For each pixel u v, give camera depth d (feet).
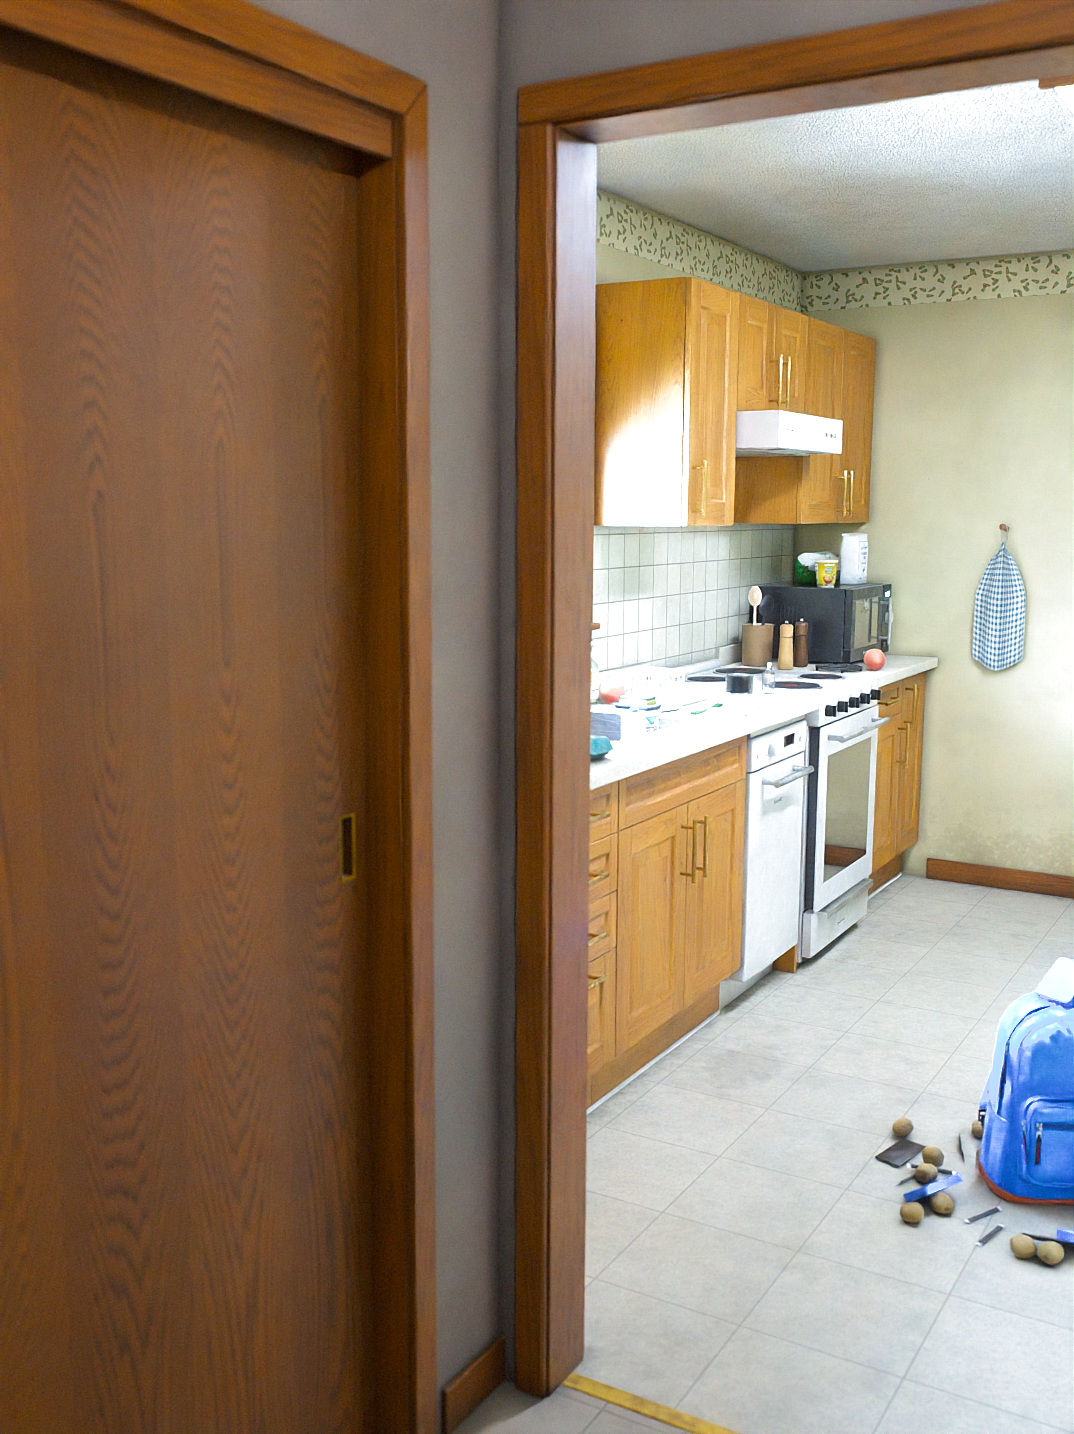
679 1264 9.149
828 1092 11.852
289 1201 6.507
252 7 5.316
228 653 5.856
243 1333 6.302
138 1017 5.586
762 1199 10.014
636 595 15.121
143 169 5.248
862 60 5.921
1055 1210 9.873
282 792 6.225
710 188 13.698
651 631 15.511
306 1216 6.627
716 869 12.801
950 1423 7.570
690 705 13.753
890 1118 11.352
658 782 11.598
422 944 6.829
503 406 7.102
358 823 6.722
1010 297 17.260
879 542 18.497
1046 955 15.513
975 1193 10.114
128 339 5.254
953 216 14.965
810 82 6.091
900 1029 13.292
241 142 5.676
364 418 6.475
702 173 13.085
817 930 14.987
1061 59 5.710
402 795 6.658
